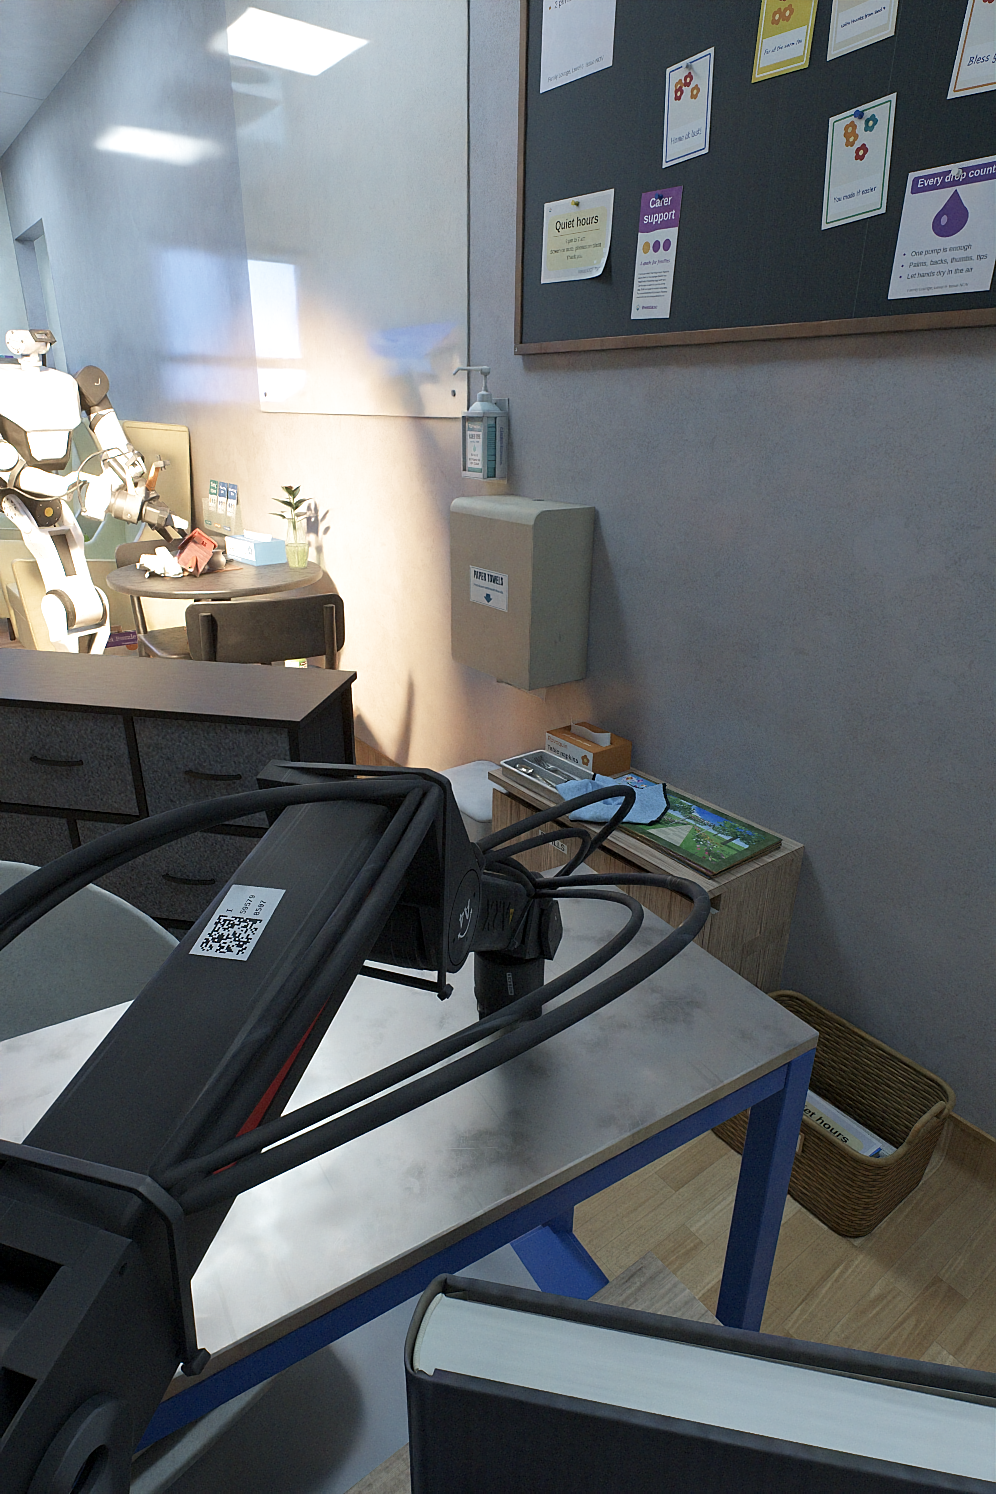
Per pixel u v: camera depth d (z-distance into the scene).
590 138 1.636
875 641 1.412
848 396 1.356
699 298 1.520
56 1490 0.186
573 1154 0.587
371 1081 0.247
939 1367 0.223
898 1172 1.350
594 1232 1.389
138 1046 0.265
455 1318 0.238
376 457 2.575
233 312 3.177
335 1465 0.806
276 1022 0.250
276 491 3.224
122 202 3.889
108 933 0.964
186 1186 0.216
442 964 0.391
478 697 2.416
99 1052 0.265
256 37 2.582
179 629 3.267
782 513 1.499
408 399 2.354
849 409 1.360
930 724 1.368
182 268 3.484
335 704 1.709
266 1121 0.280
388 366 2.398
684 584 1.715
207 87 2.937
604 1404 0.214
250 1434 0.829
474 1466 0.229
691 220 1.498
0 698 1.549
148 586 2.587
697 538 1.663
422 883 0.382
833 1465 0.202
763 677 1.610
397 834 0.318
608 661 1.946
